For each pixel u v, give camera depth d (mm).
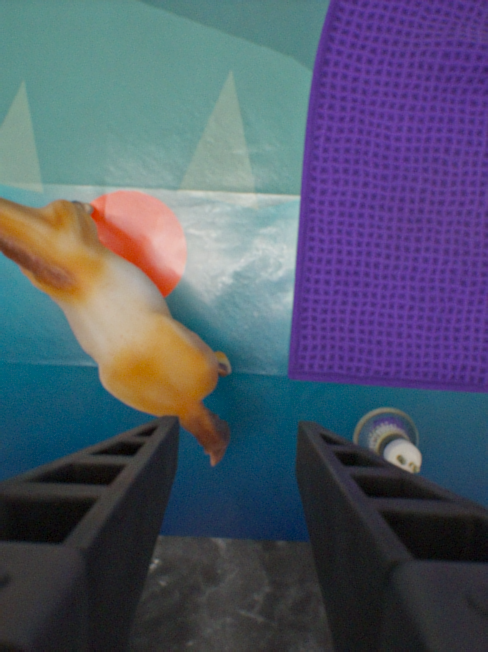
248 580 378
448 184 341
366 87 334
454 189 342
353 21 330
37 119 339
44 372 359
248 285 352
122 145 341
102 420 363
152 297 244
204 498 369
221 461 366
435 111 336
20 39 334
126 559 62
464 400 361
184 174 343
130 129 340
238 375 359
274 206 345
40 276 221
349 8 329
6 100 338
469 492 368
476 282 349
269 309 354
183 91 337
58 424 363
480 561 58
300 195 342
